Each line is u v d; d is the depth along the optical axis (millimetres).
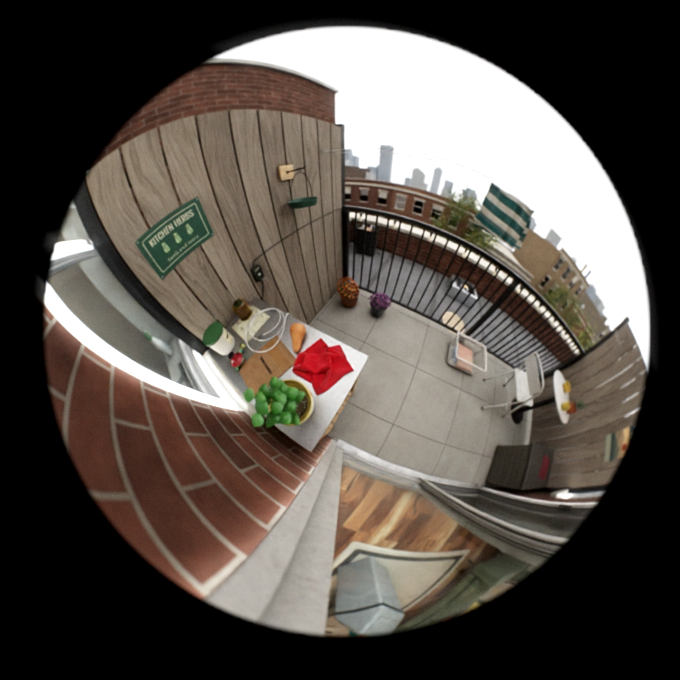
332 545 87
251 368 534
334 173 740
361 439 1043
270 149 312
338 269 1608
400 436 1041
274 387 321
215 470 116
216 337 474
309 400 399
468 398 1161
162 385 157
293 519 113
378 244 2541
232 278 604
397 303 1696
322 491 286
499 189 293
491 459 732
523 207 254
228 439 227
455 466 803
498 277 1571
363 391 1271
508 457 557
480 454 805
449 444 940
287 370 541
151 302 248
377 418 1139
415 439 1013
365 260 2367
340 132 461
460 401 1157
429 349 1486
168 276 289
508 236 451
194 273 400
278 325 653
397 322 1673
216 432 213
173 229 222
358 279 2077
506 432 850
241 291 693
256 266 691
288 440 493
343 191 951
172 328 375
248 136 184
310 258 1106
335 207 1003
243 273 653
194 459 99
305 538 89
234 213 424
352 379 528
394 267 2280
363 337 1567
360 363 561
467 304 1857
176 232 240
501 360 1268
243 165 288
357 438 1048
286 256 879
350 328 1626
